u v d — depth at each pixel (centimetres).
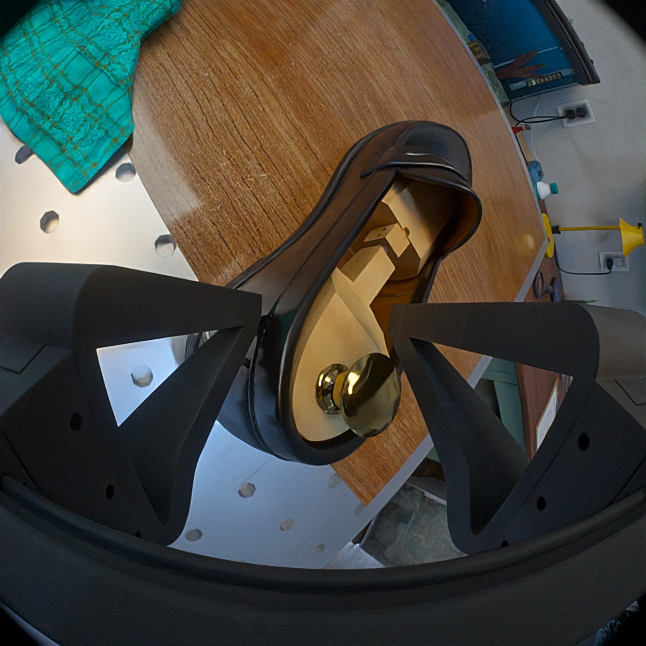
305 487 21.1
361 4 22.0
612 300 82.9
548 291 81.8
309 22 18.9
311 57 19.3
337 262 10.7
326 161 20.7
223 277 17.3
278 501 19.9
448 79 30.3
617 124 47.6
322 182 20.6
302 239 14.3
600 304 88.3
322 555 22.4
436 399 6.9
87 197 12.6
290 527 20.7
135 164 13.8
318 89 19.9
